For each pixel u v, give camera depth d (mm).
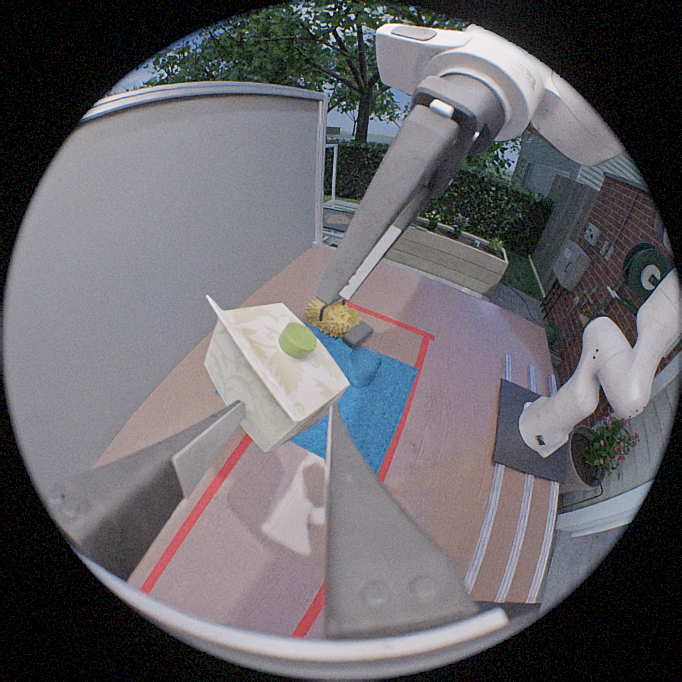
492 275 2419
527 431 542
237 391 125
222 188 569
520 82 67
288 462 526
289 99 569
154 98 232
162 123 304
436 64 89
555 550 839
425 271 2822
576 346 1702
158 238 462
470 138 85
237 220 684
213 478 474
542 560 313
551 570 741
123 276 411
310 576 352
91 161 215
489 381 714
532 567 317
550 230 2929
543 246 3151
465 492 485
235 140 510
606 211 1330
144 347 535
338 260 115
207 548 359
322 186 985
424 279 1073
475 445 570
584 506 835
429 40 72
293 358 120
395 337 816
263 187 713
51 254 222
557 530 939
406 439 582
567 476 895
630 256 772
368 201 102
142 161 321
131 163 300
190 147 407
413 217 161
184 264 573
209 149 458
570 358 1755
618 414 272
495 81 76
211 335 767
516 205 3193
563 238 2450
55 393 289
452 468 529
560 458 497
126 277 420
